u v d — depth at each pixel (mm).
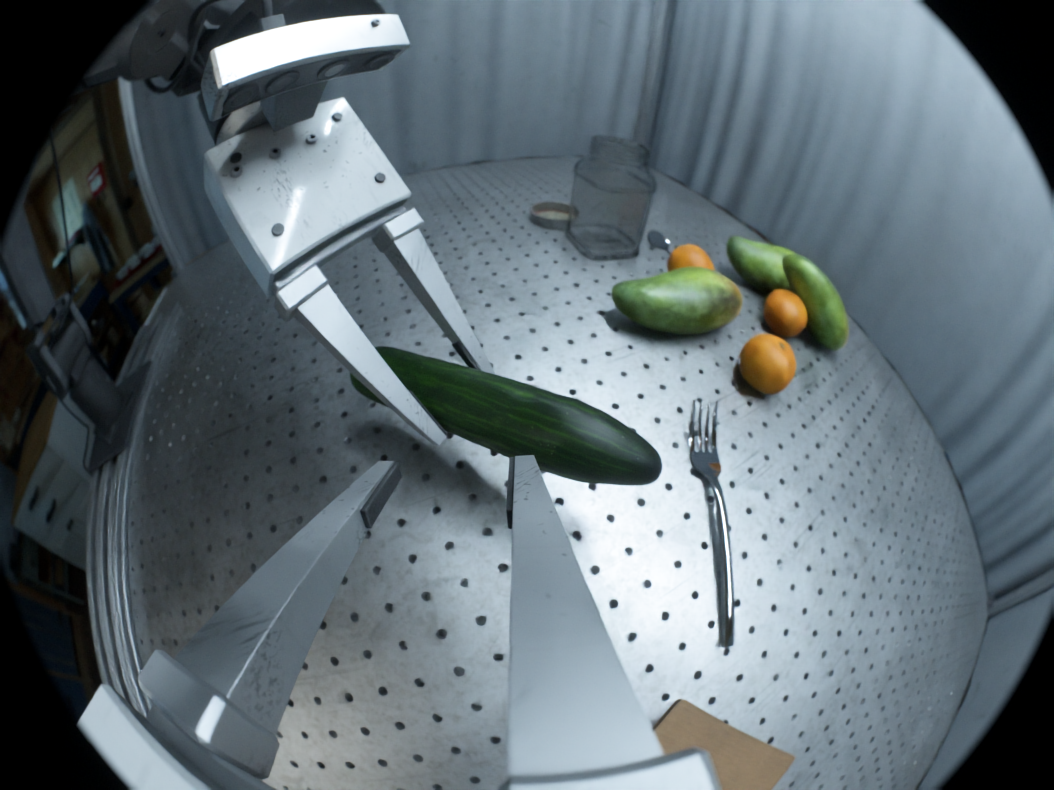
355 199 126
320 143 108
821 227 403
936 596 133
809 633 154
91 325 940
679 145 609
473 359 190
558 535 71
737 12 229
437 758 113
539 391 162
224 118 68
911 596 146
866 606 156
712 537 205
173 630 108
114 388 170
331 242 128
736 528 208
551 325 312
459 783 103
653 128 648
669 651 160
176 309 311
